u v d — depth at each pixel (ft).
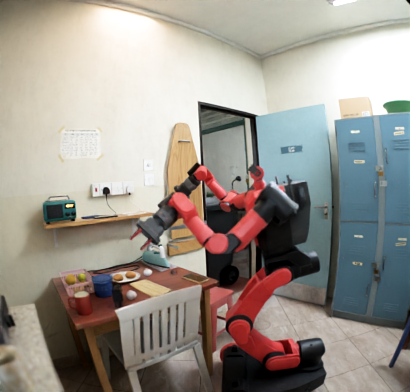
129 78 5.852
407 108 4.635
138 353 3.458
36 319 2.097
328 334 5.682
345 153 6.085
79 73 4.998
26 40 3.971
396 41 4.928
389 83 5.607
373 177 5.502
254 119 9.203
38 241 4.585
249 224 3.189
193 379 4.664
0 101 3.844
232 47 8.302
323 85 7.527
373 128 5.322
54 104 4.700
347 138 5.978
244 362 4.411
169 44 6.564
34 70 4.266
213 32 7.489
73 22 4.663
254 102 9.022
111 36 5.399
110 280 4.015
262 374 4.010
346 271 6.227
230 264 10.555
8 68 3.829
